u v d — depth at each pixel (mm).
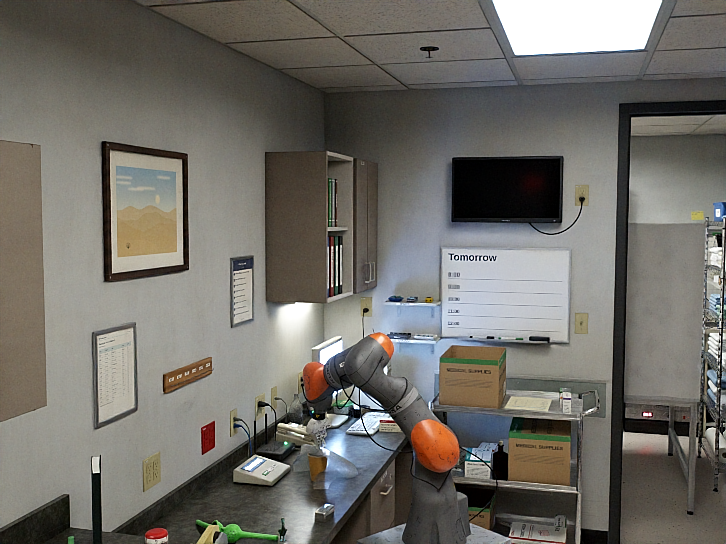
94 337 2494
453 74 4024
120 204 2625
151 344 2844
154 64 2823
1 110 2087
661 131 6741
